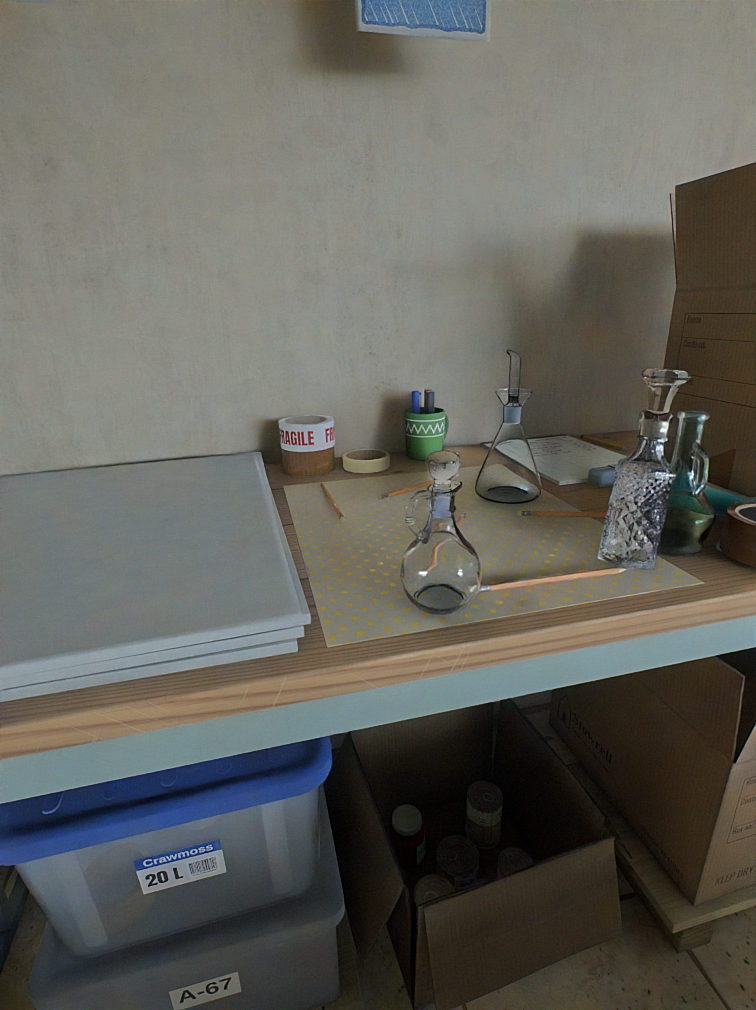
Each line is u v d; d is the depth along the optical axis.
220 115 0.887
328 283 1.016
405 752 1.132
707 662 0.809
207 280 0.965
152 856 0.640
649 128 1.064
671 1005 0.863
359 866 0.880
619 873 1.064
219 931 0.709
